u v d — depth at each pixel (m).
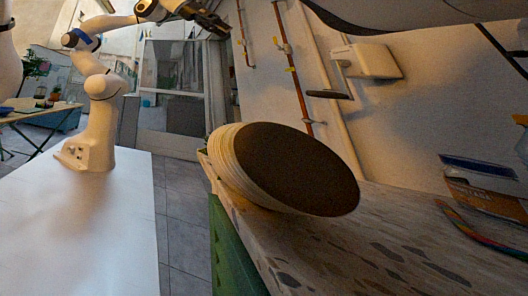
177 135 2.094
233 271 0.225
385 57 0.456
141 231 0.310
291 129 0.193
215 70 2.359
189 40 2.606
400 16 0.183
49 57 4.374
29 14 6.706
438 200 0.281
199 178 1.588
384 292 0.135
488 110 0.321
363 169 0.510
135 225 0.323
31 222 0.304
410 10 0.175
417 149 0.406
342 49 0.518
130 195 0.410
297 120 0.765
